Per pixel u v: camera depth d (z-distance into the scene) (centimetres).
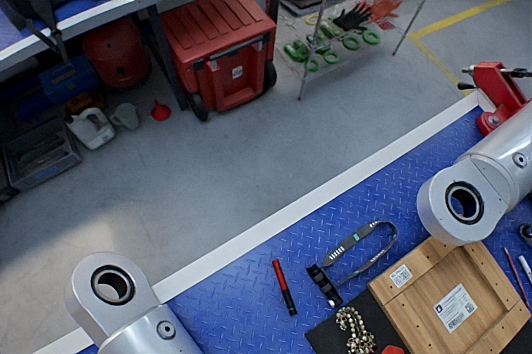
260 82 176.3
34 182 158.1
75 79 175.3
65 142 171.1
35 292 138.8
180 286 63.7
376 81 206.8
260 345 60.4
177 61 147.5
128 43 158.6
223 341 60.3
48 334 131.8
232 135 182.0
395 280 64.5
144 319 48.4
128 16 190.2
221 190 167.7
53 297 138.9
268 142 181.8
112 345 45.2
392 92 204.0
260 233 69.4
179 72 156.2
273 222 70.6
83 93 173.7
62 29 97.1
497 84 85.8
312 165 177.7
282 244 69.0
